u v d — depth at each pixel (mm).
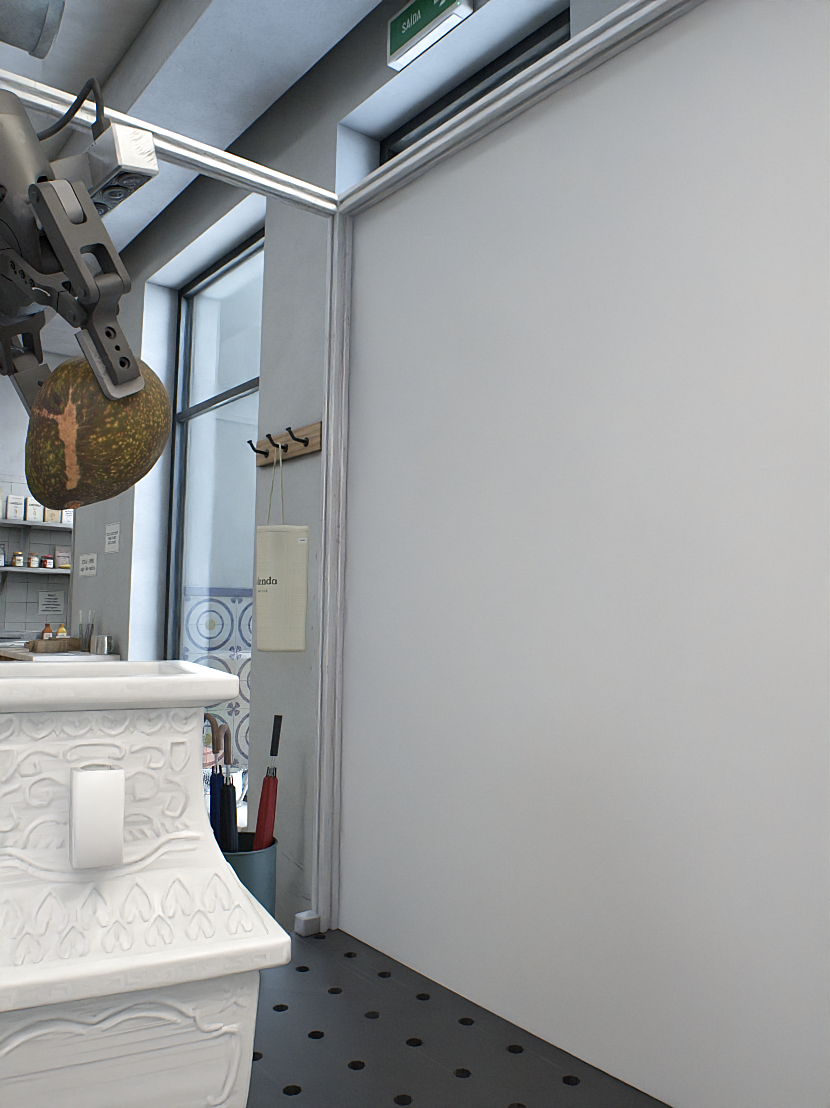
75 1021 328
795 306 481
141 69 2699
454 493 711
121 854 338
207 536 4046
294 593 2583
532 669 628
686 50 550
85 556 4394
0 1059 316
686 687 524
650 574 551
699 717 515
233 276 4204
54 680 344
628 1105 513
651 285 563
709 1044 493
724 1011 488
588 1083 538
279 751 2665
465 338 712
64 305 403
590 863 574
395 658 761
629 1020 540
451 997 663
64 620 6304
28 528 6007
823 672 456
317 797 814
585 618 591
